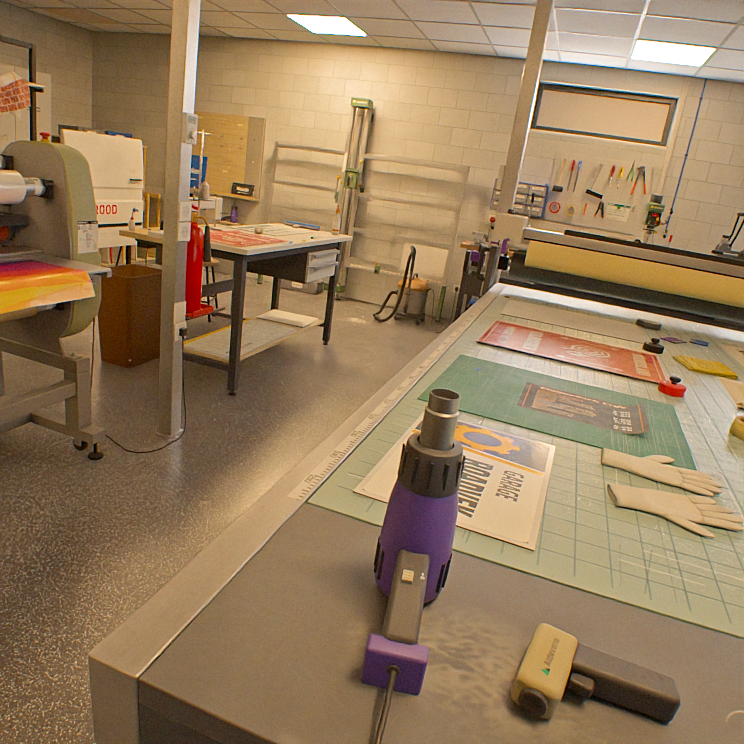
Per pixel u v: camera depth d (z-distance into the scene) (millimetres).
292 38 6006
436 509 618
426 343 5260
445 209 5911
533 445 1145
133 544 2054
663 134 5282
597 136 5476
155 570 1943
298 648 580
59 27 6442
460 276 6197
